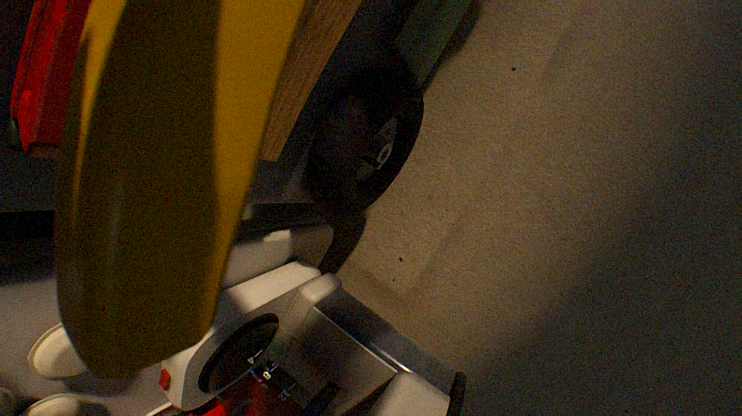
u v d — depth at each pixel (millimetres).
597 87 416
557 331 460
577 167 439
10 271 110
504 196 487
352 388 384
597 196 429
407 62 343
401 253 557
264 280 355
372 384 369
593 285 436
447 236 525
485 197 499
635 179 403
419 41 334
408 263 553
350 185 321
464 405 523
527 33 451
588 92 423
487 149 493
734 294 329
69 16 51
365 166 384
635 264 407
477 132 497
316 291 403
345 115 278
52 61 54
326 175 301
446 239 526
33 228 289
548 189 459
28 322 124
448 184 520
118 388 231
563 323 456
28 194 103
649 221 396
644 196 398
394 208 558
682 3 332
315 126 303
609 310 425
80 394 185
